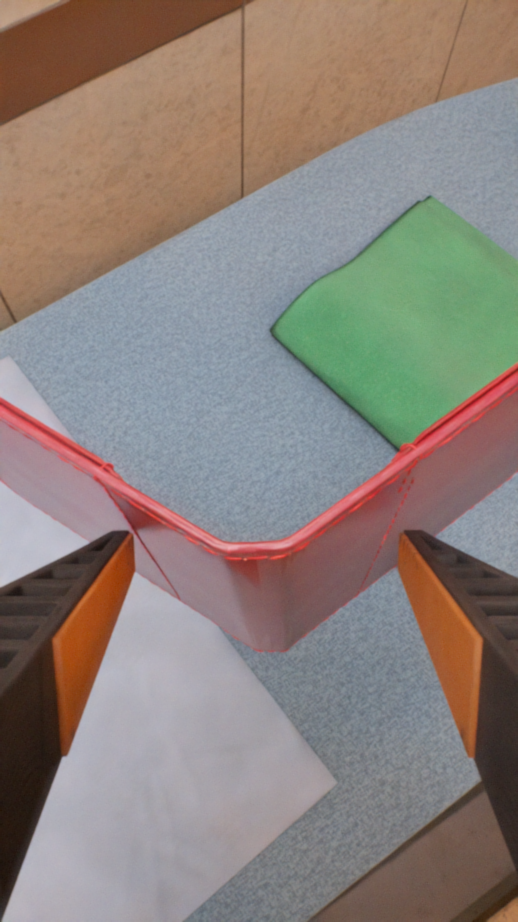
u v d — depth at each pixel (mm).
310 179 497
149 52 427
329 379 436
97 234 528
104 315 460
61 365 449
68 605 118
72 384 445
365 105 591
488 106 520
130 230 545
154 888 356
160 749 377
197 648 394
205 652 393
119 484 134
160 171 513
